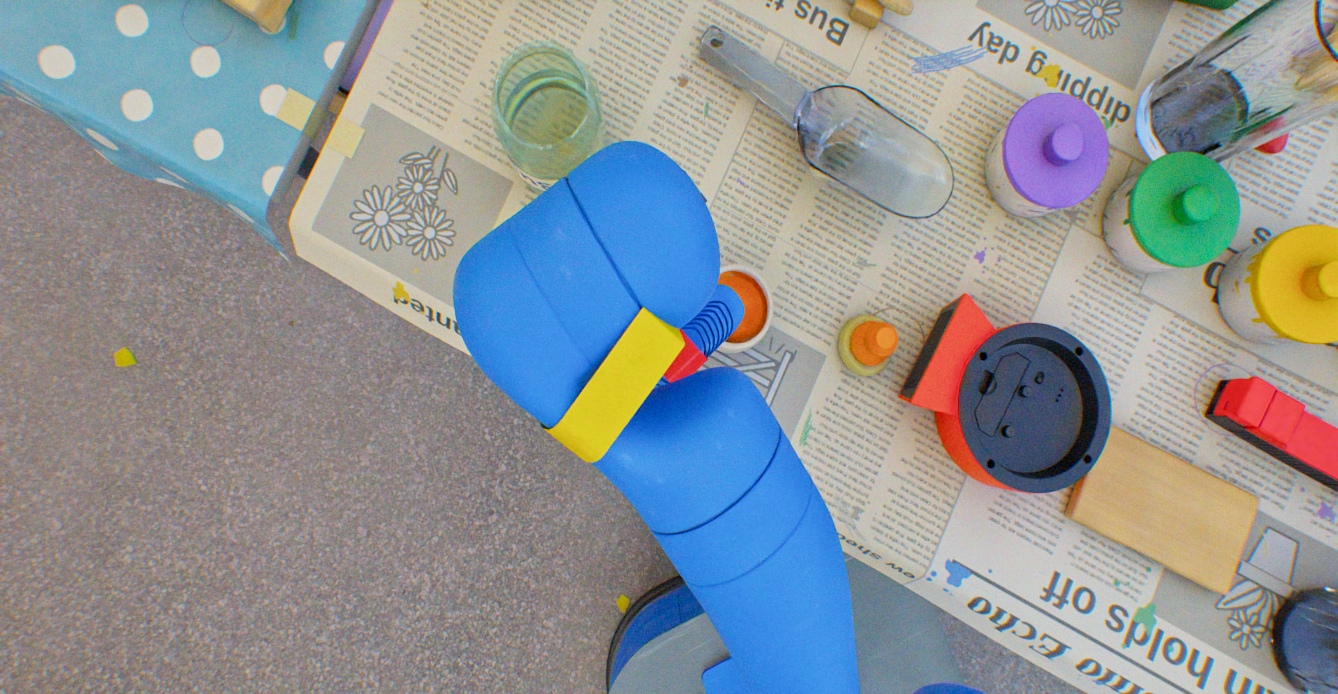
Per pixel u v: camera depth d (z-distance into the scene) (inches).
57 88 26.81
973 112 27.67
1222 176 25.59
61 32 26.90
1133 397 27.21
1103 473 26.38
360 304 54.45
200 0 27.11
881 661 42.38
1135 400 27.21
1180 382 27.29
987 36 27.86
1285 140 26.92
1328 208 27.81
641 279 11.84
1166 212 25.44
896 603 42.60
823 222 27.28
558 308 11.81
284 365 54.04
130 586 52.87
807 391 26.89
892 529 26.69
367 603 53.23
